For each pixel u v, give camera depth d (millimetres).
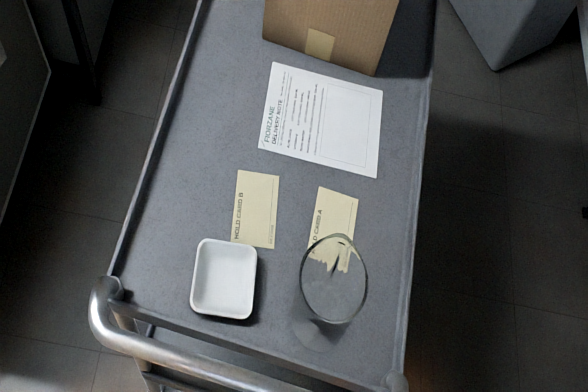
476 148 2012
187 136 877
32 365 1519
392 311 815
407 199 892
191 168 856
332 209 863
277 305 793
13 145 1531
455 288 1789
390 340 798
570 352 1763
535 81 2175
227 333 768
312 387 1105
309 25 919
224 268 802
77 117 1824
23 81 1541
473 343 1727
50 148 1769
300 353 772
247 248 797
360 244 849
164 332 1104
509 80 2157
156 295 774
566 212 1963
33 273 1613
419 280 1781
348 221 859
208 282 791
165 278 785
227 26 971
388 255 849
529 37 2072
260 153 884
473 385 1676
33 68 1593
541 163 2028
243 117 905
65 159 1762
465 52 2180
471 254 1844
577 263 1890
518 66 2192
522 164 2014
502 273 1834
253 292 772
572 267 1882
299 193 867
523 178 1991
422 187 1916
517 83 2157
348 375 770
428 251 1825
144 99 1887
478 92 2112
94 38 1720
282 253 825
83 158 1772
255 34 974
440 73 2121
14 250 1630
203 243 790
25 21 1508
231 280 797
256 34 974
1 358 1514
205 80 922
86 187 1736
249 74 940
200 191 844
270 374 1103
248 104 916
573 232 1935
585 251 1913
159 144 861
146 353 658
